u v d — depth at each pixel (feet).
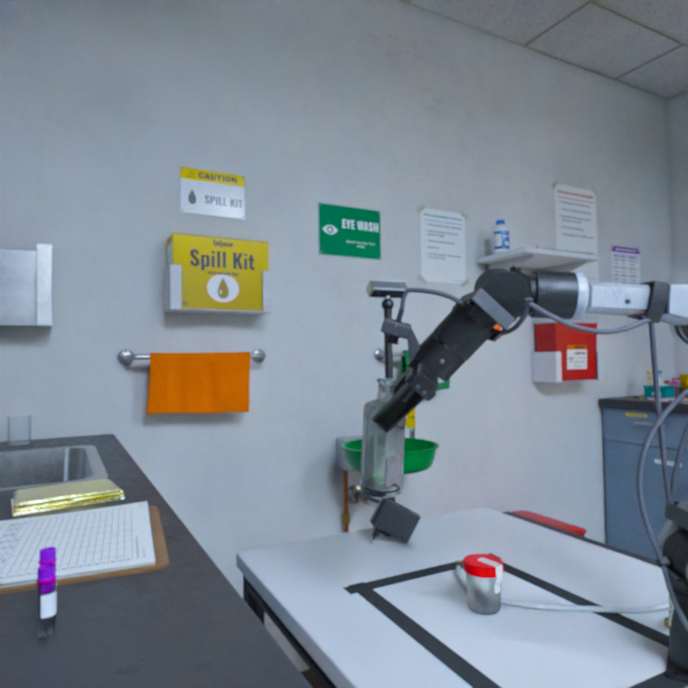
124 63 5.024
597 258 6.875
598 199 8.247
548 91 7.794
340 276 6.044
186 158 5.268
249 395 5.203
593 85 8.286
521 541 3.492
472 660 2.129
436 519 3.994
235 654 1.166
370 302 6.221
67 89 4.787
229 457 5.368
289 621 2.555
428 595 2.718
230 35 5.527
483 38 7.218
